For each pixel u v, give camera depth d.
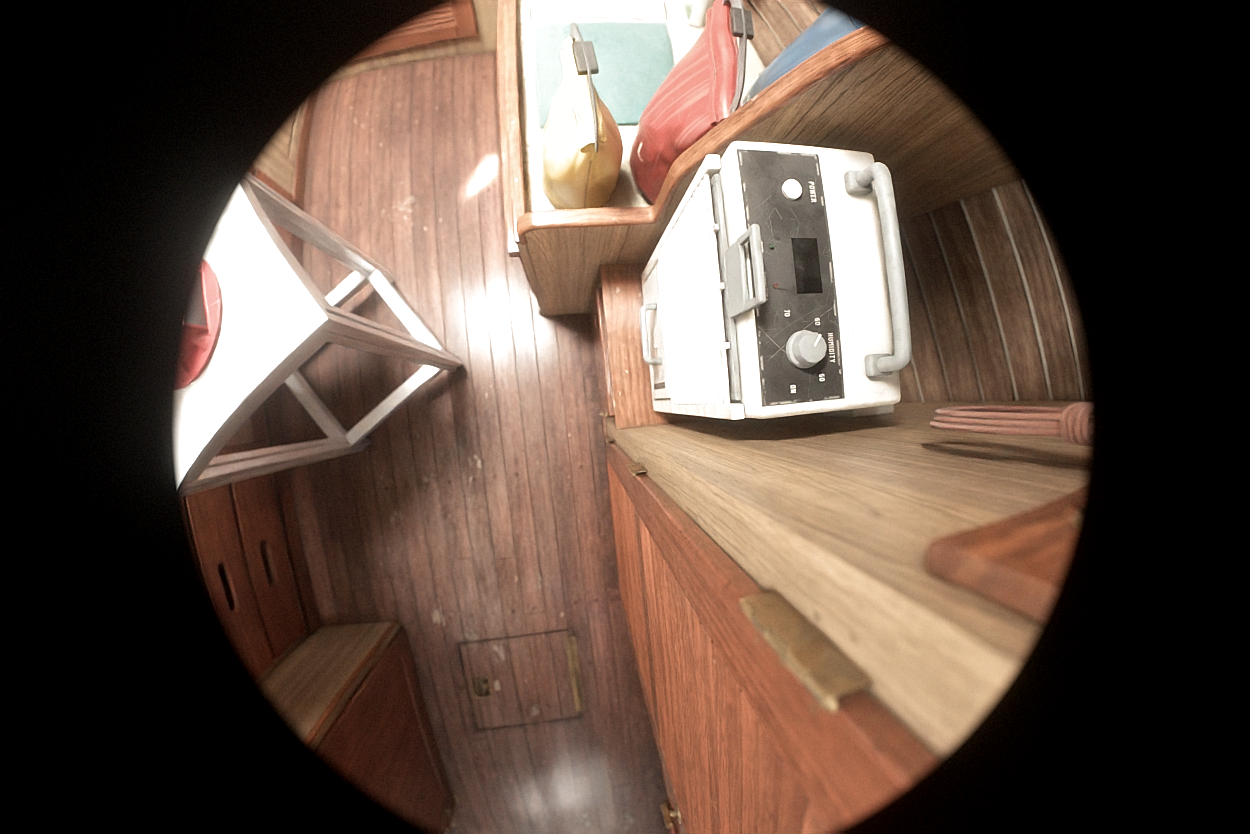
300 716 0.754
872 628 0.126
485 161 1.208
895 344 0.374
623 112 0.713
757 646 0.185
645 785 1.404
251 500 0.969
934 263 0.675
